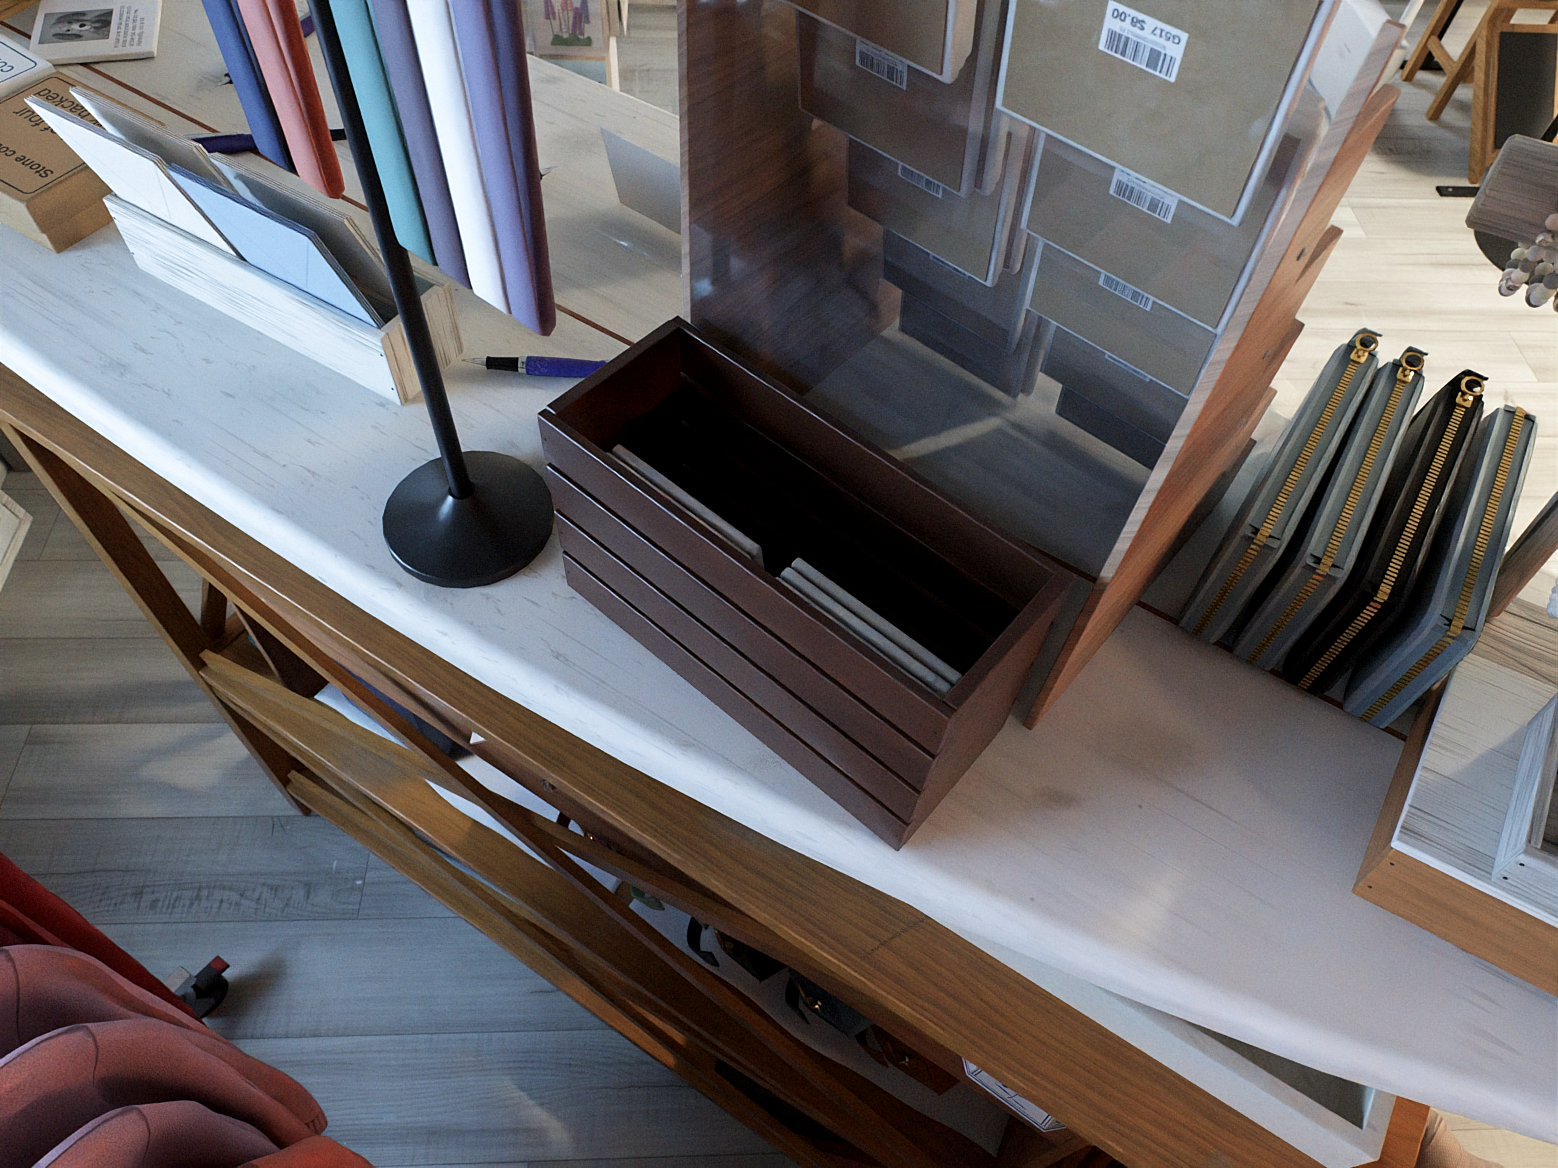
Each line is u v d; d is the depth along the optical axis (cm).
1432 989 54.2
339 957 173.3
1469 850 51.7
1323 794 60.2
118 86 92.4
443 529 65.6
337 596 84.4
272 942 174.1
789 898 72.6
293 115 47.4
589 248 83.5
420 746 105.3
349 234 64.0
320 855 182.6
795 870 73.8
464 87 38.2
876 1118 109.2
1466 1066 52.0
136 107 90.8
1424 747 56.8
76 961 71.8
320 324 71.0
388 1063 164.8
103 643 203.5
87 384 72.9
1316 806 59.8
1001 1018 68.9
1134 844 58.0
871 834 57.6
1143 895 56.4
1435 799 53.3
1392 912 56.1
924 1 39.2
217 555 86.6
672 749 60.0
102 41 94.6
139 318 76.7
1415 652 56.9
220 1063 82.1
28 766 188.9
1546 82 305.6
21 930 77.0
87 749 191.2
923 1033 83.3
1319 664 61.2
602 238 84.3
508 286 44.9
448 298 72.3
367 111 43.1
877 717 49.0
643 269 82.5
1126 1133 65.5
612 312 79.6
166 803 186.3
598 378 54.8
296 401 73.0
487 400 73.9
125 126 68.8
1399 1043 52.6
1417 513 59.1
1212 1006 54.0
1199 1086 67.0
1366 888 56.0
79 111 82.3
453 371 75.3
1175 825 58.7
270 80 46.7
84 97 68.1
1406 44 303.5
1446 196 306.9
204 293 76.8
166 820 184.6
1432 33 328.9
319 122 48.3
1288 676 63.2
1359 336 66.0
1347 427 63.1
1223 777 60.5
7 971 65.7
